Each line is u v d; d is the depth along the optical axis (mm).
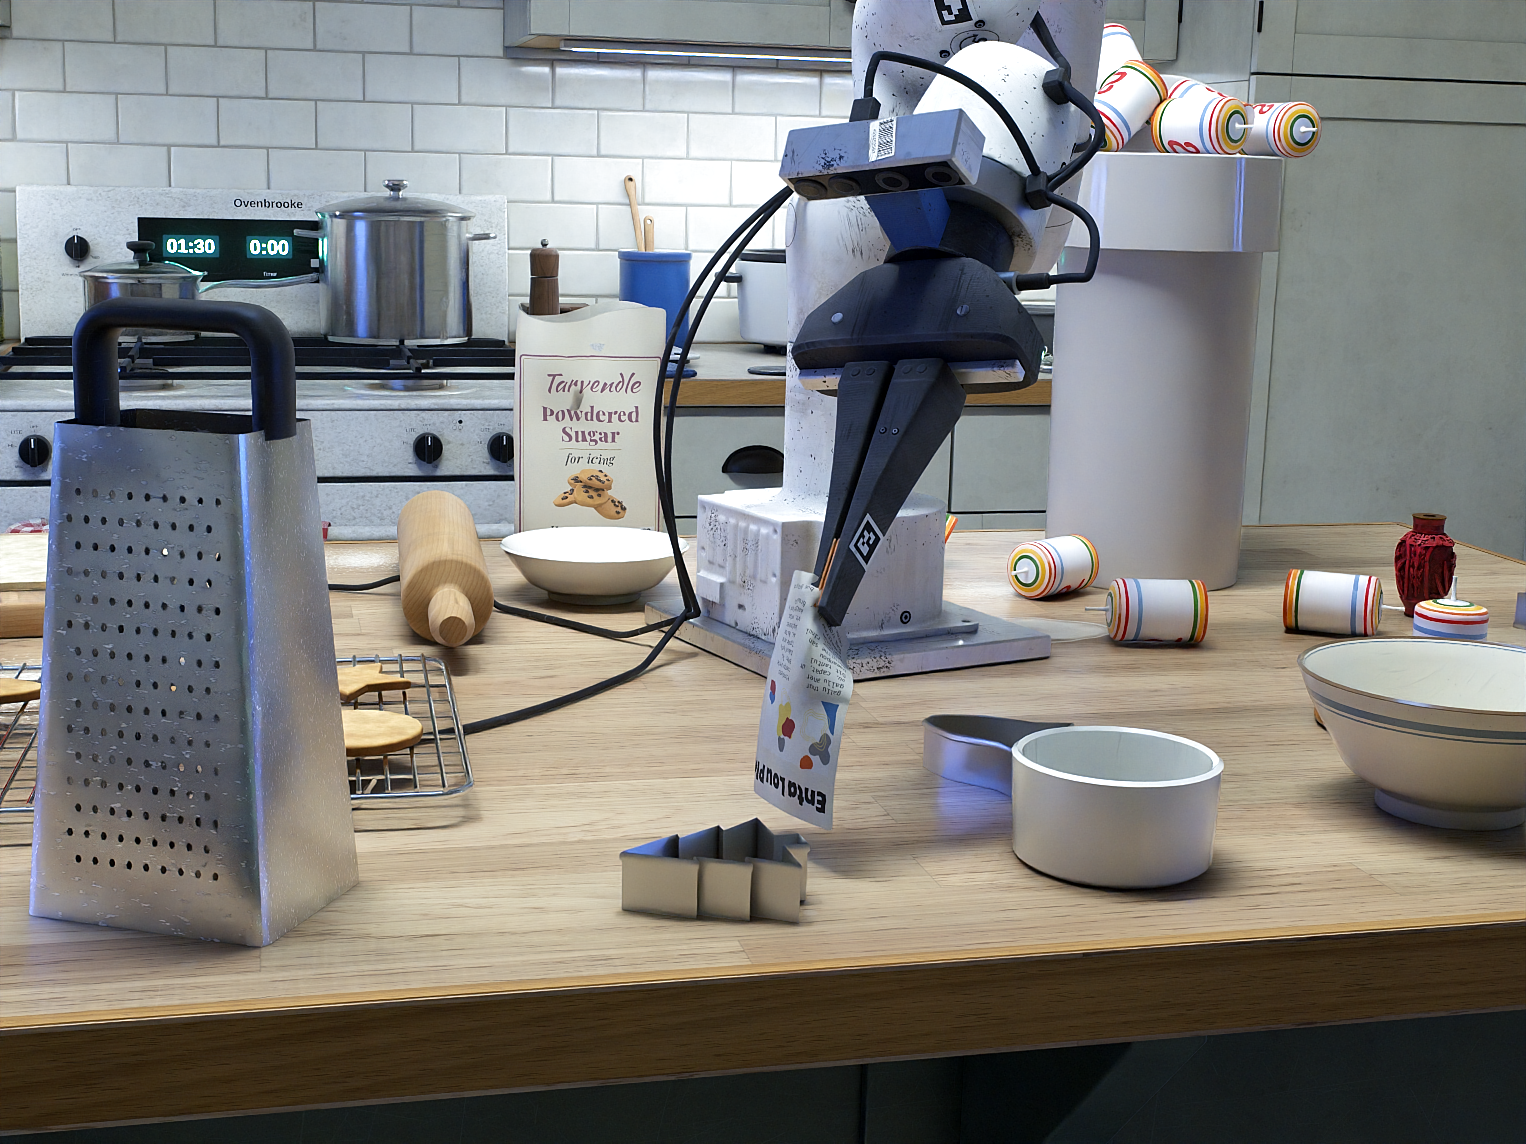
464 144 3338
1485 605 1433
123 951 745
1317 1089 1123
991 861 867
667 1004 730
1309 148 1466
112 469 745
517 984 722
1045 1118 944
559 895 814
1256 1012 790
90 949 746
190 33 3206
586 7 3025
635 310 1478
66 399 2611
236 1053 696
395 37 3281
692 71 3403
